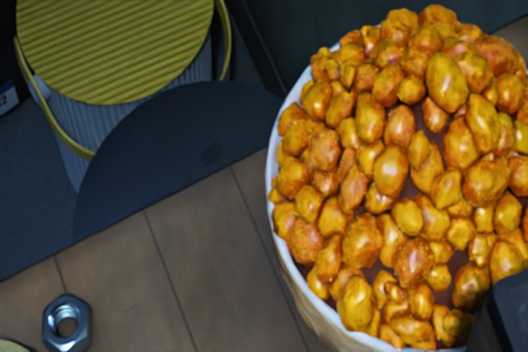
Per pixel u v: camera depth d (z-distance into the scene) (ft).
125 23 4.347
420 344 1.175
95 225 3.400
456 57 1.154
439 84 1.116
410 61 1.168
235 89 3.618
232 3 5.313
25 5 4.398
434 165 1.139
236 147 3.481
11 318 1.414
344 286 1.177
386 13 3.444
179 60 4.263
